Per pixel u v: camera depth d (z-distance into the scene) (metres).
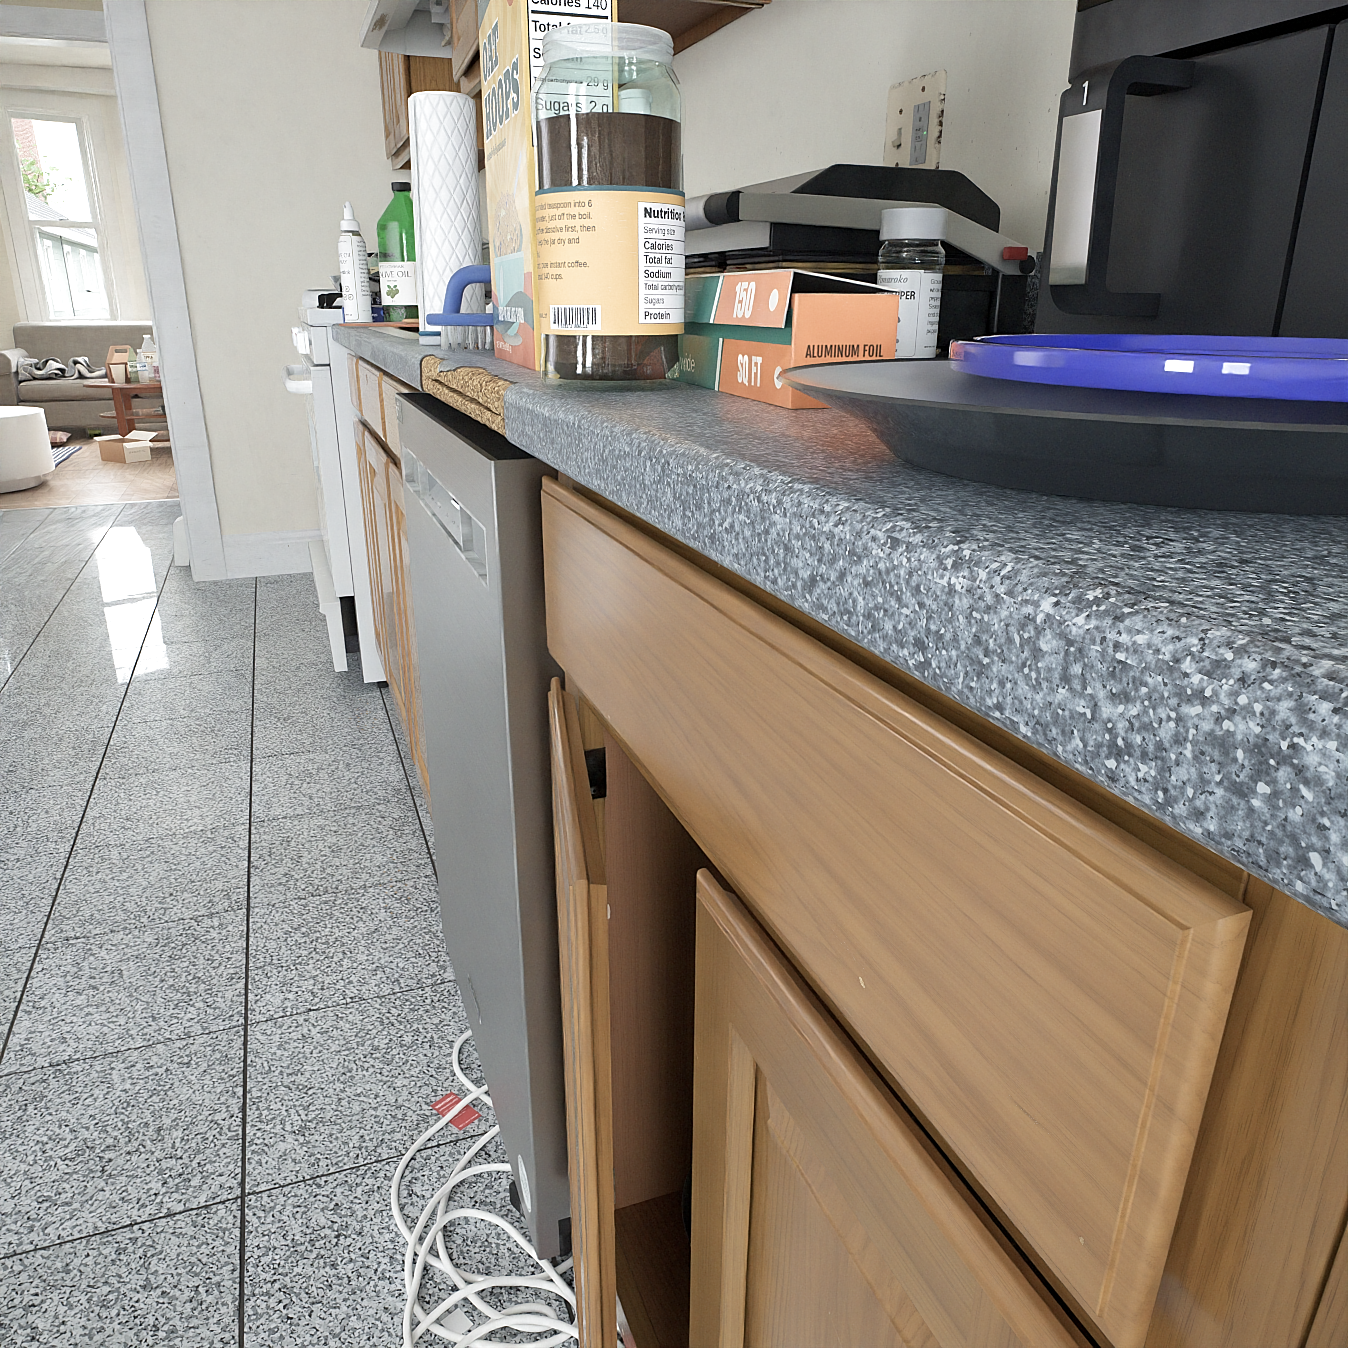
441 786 1.278
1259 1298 0.227
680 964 0.892
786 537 0.302
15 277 7.775
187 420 3.510
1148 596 0.186
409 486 1.210
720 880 0.877
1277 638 0.163
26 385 7.212
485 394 0.720
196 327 3.444
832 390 0.284
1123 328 0.589
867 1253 0.383
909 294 0.719
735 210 0.868
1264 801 0.158
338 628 2.565
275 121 3.328
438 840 1.398
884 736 0.311
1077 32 0.593
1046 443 0.251
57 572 3.817
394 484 1.628
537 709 0.793
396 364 1.190
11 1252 1.084
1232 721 0.162
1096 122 0.517
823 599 0.285
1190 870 0.232
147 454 6.469
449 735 1.135
